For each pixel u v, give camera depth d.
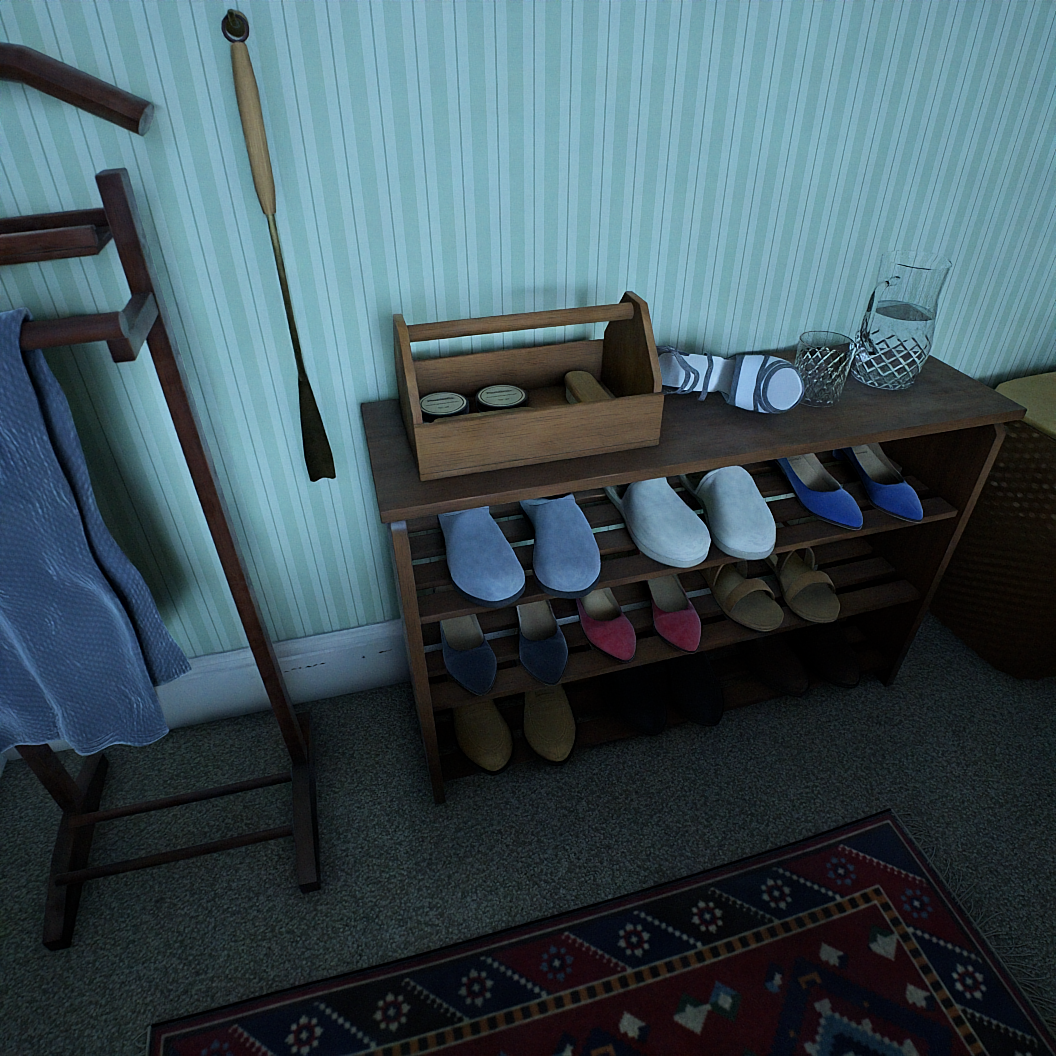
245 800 1.185
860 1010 0.908
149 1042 0.879
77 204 0.804
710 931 1.001
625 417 0.876
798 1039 0.883
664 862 1.095
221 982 0.947
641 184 0.980
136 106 0.626
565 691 1.383
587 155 0.937
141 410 0.968
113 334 0.581
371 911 1.034
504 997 0.932
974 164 1.102
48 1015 0.903
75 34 0.711
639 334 0.888
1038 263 1.259
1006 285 1.268
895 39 0.952
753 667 1.334
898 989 0.927
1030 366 1.411
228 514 0.893
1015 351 1.374
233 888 1.059
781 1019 0.903
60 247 0.599
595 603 1.205
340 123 0.835
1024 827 1.124
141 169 0.803
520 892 1.058
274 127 0.818
